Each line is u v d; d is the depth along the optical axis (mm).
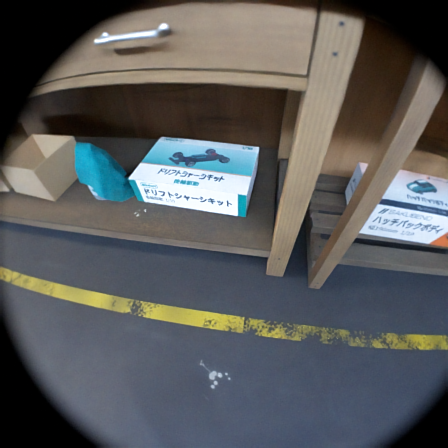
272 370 622
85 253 841
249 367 627
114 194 754
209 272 807
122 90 893
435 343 655
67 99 933
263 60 295
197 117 966
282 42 273
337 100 324
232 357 642
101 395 560
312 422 542
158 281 781
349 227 506
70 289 748
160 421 535
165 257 841
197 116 962
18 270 780
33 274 774
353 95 802
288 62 293
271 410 561
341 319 713
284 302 746
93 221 733
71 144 801
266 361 637
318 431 528
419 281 796
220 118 957
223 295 756
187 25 267
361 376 609
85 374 589
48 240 873
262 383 602
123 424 521
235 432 528
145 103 935
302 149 401
